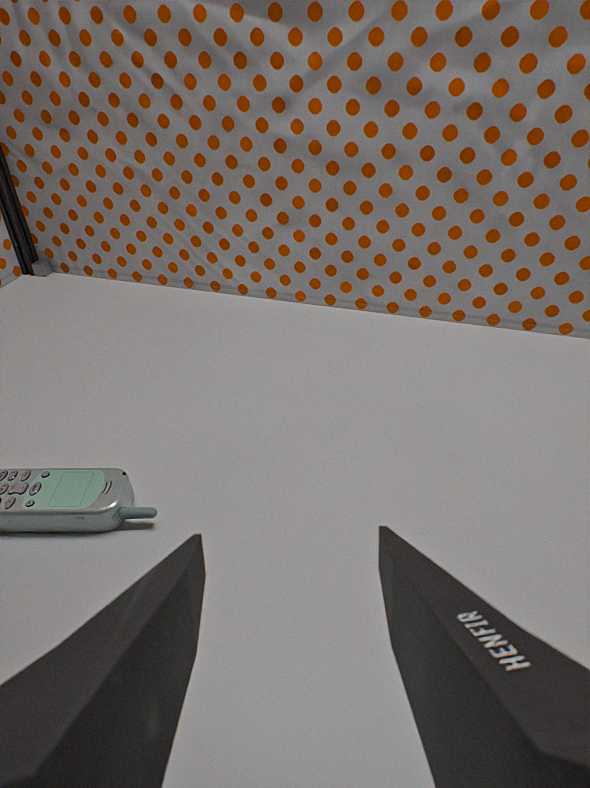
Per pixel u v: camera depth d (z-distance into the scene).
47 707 0.058
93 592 0.354
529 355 0.573
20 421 0.499
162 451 0.463
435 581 0.083
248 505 0.412
